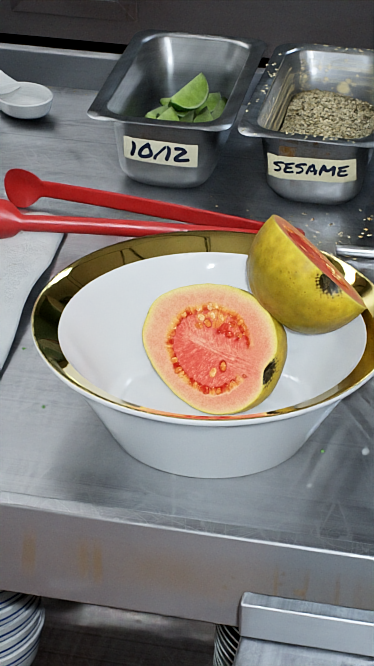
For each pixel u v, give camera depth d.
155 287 1.065
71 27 2.904
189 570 0.903
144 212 1.230
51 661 1.308
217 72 1.367
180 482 0.974
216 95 1.371
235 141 1.351
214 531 0.889
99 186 1.284
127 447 0.983
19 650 1.234
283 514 0.950
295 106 1.328
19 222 1.182
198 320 1.014
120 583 0.919
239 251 1.070
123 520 0.897
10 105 1.366
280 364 0.997
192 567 0.902
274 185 1.254
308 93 1.344
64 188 1.241
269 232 0.979
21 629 1.228
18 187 1.251
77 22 2.897
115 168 1.309
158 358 1.026
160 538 0.896
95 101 1.258
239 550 0.889
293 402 1.029
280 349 0.990
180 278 1.070
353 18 2.786
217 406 1.004
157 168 1.263
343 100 1.338
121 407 0.913
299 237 1.023
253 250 0.988
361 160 1.230
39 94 1.397
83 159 1.322
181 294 1.021
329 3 2.781
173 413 0.919
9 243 1.190
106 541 0.905
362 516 0.949
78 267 1.042
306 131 1.279
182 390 1.016
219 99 1.370
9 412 1.031
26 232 1.196
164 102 1.356
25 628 1.232
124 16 2.866
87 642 1.326
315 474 0.981
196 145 1.244
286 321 0.984
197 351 1.013
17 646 1.232
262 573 0.893
